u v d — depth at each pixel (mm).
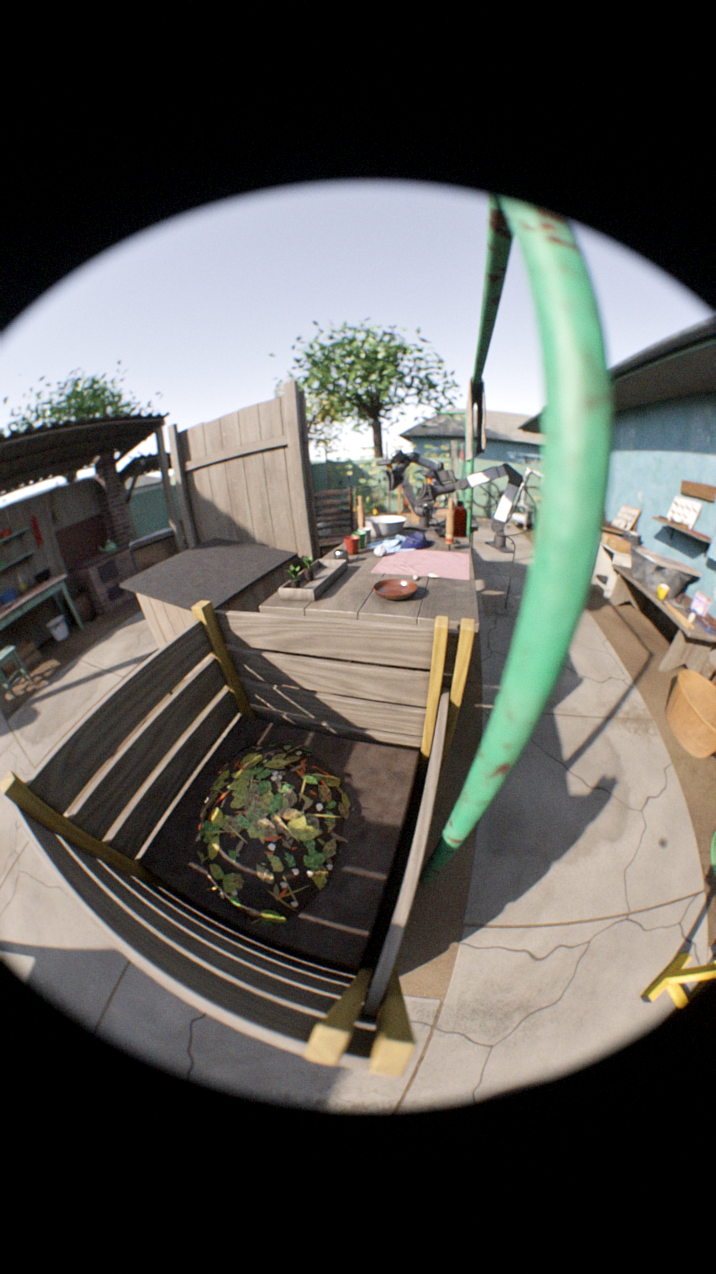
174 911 410
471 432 841
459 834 425
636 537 2191
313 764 855
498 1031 230
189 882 520
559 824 854
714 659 1259
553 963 403
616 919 453
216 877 507
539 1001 292
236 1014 102
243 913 465
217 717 950
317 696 967
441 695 767
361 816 730
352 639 791
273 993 193
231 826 590
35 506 1860
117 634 2376
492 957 484
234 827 589
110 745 530
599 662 1659
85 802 429
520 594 2586
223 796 684
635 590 2197
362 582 983
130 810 564
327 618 790
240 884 489
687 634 1206
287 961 402
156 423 2403
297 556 2056
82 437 1635
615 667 1598
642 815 764
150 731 663
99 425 1592
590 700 1386
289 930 447
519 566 3289
